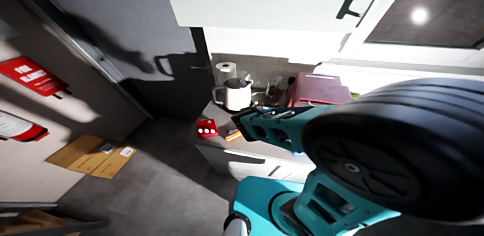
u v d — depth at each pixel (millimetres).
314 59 756
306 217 262
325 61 758
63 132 1211
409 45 654
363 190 103
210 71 1114
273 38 711
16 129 867
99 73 1338
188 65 1118
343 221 173
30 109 1010
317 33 649
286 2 368
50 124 1124
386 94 98
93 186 1380
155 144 1704
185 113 1842
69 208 1230
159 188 1353
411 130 66
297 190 550
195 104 1596
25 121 914
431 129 64
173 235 1108
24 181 1076
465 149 58
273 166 774
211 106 901
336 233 214
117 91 1536
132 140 1753
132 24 923
